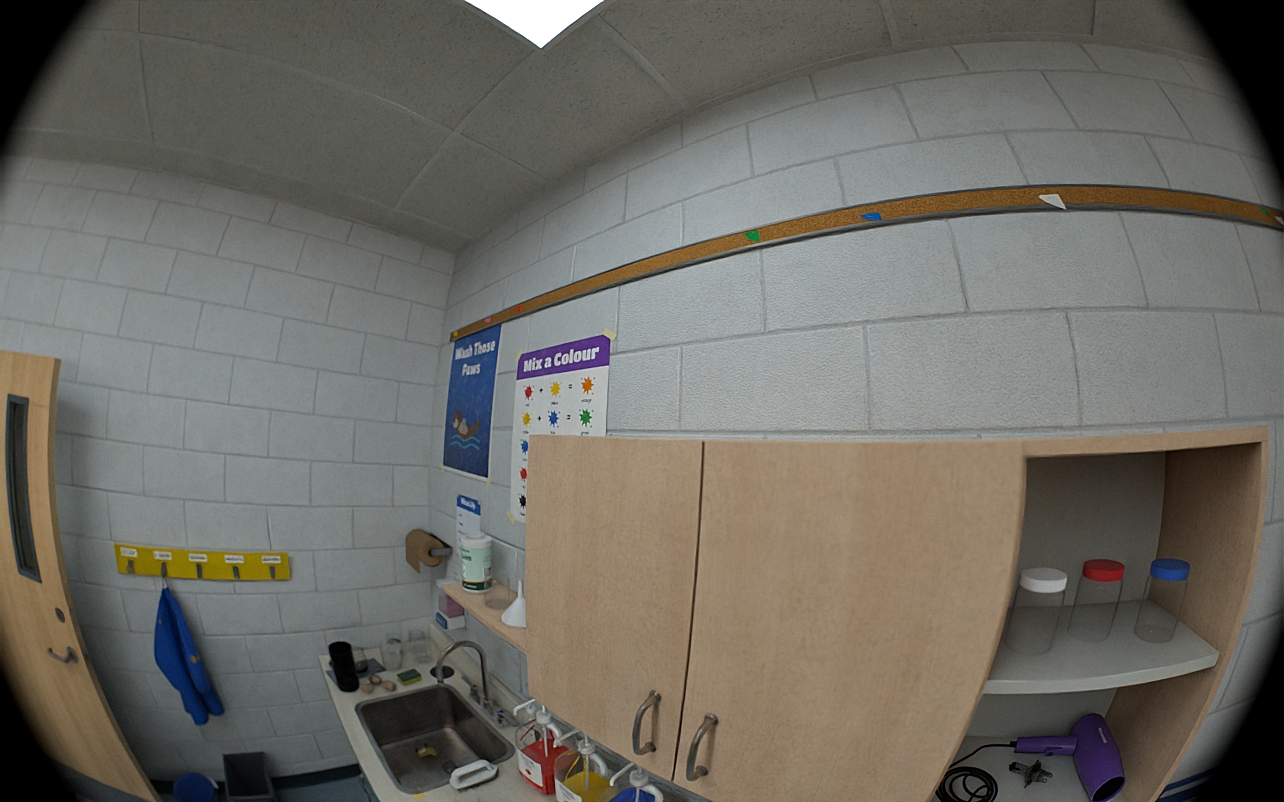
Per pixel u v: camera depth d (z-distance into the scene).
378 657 1.278
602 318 1.035
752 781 0.340
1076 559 0.306
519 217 1.427
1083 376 0.340
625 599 0.512
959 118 0.459
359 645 1.302
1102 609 0.234
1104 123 0.218
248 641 0.884
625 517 0.528
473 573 1.110
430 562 1.436
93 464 0.428
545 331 1.195
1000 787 0.194
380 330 1.526
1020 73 0.330
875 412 0.587
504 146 1.047
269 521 1.084
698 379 0.825
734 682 0.390
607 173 1.107
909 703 0.258
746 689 0.379
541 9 0.518
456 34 0.579
